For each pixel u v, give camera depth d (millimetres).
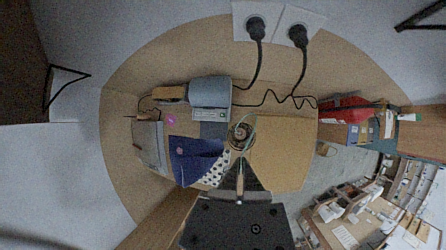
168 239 265
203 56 194
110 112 273
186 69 255
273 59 177
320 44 73
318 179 938
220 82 226
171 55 170
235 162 131
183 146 390
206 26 99
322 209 628
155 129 357
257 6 52
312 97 273
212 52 179
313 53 104
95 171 158
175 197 728
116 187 250
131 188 353
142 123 379
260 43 86
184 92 301
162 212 487
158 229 314
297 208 1025
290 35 79
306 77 208
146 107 441
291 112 303
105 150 238
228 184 87
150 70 214
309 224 633
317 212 693
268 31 92
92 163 152
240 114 344
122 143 357
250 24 78
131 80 237
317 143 950
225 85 224
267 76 279
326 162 902
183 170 398
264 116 319
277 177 319
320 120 353
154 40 105
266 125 319
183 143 389
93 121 177
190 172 385
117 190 249
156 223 358
